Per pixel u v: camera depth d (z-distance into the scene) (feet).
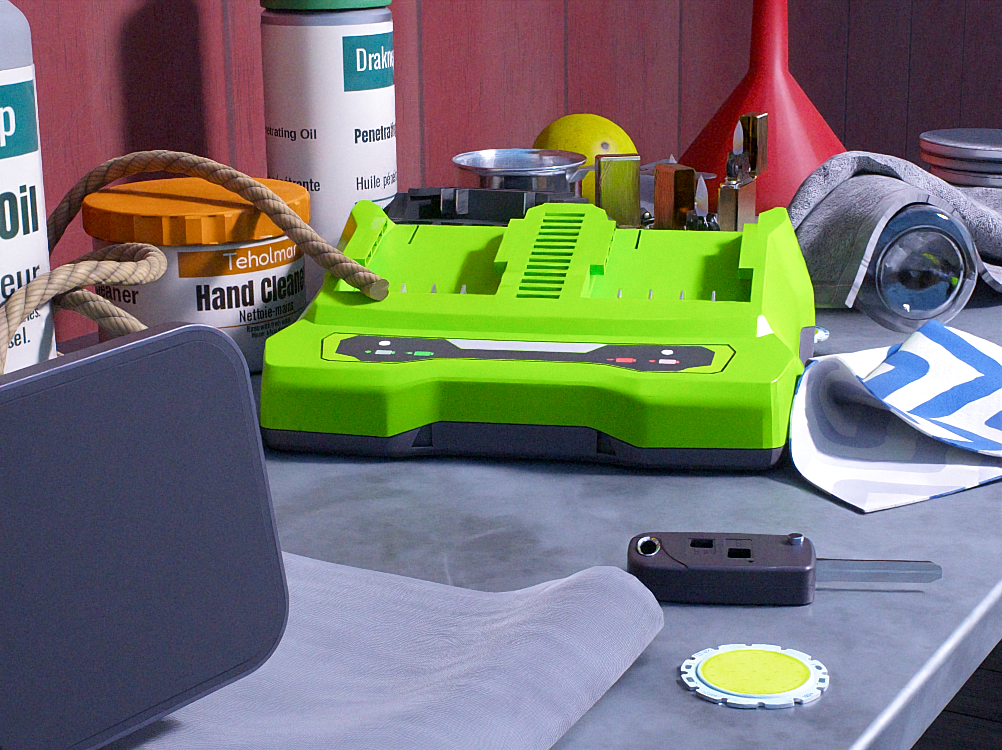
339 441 2.246
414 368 2.232
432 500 2.108
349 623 1.704
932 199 2.820
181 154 2.674
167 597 1.420
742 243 2.477
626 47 4.588
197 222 2.543
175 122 3.177
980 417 2.339
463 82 3.958
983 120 7.311
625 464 2.198
